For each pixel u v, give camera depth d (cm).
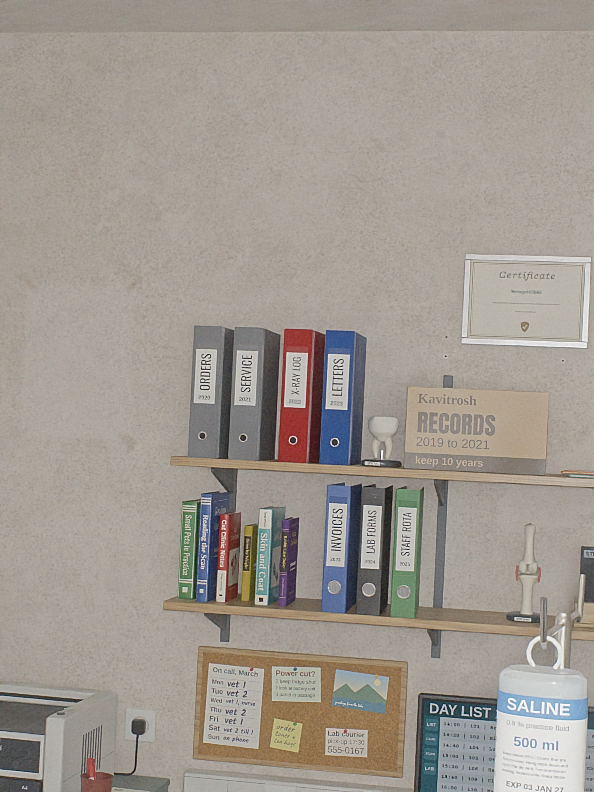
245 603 366.8
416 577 353.5
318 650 383.9
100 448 396.6
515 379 376.5
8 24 396.4
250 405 362.3
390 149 384.2
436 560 377.7
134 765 388.7
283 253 388.7
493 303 377.0
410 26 379.5
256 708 384.8
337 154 386.8
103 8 376.4
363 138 385.6
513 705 142.3
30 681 398.3
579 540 372.3
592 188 374.3
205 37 394.4
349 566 360.8
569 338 373.2
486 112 379.8
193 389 365.2
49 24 394.4
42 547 398.8
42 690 382.4
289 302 388.0
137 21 387.2
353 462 366.7
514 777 141.9
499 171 378.8
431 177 382.0
